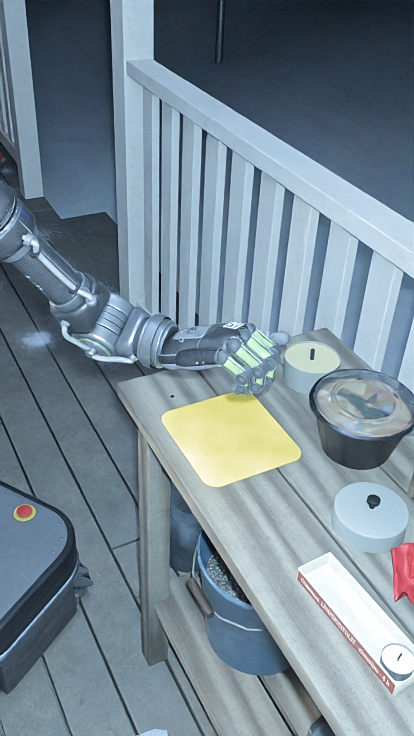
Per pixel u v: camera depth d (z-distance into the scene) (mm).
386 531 929
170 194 2004
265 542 945
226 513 982
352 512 951
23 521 1579
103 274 2927
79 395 2313
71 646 1616
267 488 1022
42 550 1519
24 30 3046
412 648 813
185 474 1038
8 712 1493
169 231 2073
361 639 836
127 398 1169
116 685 1557
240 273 1764
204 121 1666
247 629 1207
